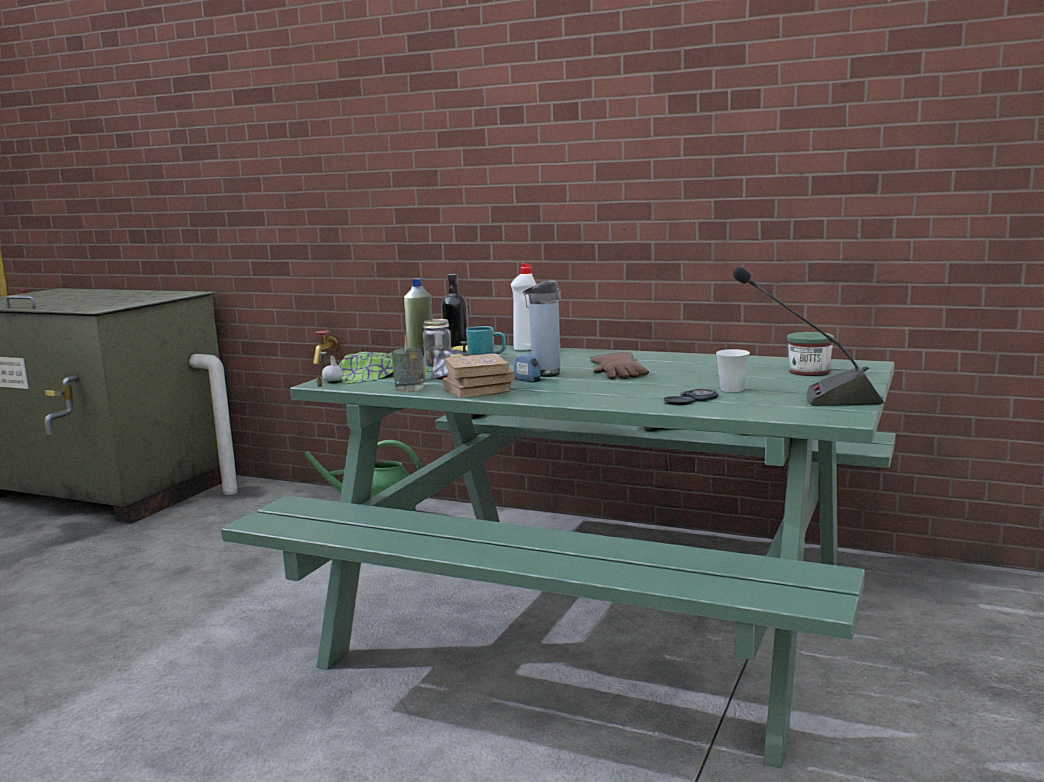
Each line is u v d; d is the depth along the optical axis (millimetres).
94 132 4084
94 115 4062
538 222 3338
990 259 2782
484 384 2375
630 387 2409
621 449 3405
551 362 2563
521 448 3574
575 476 3507
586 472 3484
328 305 3789
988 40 2661
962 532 2988
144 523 3643
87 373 3511
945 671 2378
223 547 3370
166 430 3765
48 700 2408
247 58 3680
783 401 2207
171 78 3851
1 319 3635
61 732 2264
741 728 2169
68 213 4255
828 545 2806
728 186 3041
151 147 3975
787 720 2069
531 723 2220
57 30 4038
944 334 2879
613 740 2142
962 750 2062
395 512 2411
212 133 3830
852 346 2996
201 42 3751
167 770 2099
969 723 2158
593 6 3088
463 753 2116
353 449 2576
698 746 2108
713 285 3133
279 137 3702
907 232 2856
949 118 2743
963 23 2676
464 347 2714
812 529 3184
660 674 2412
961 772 1989
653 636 2608
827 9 2809
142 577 3140
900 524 3061
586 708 2273
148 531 3556
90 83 4031
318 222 3718
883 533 3090
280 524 2359
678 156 3085
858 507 3104
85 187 4178
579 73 3157
